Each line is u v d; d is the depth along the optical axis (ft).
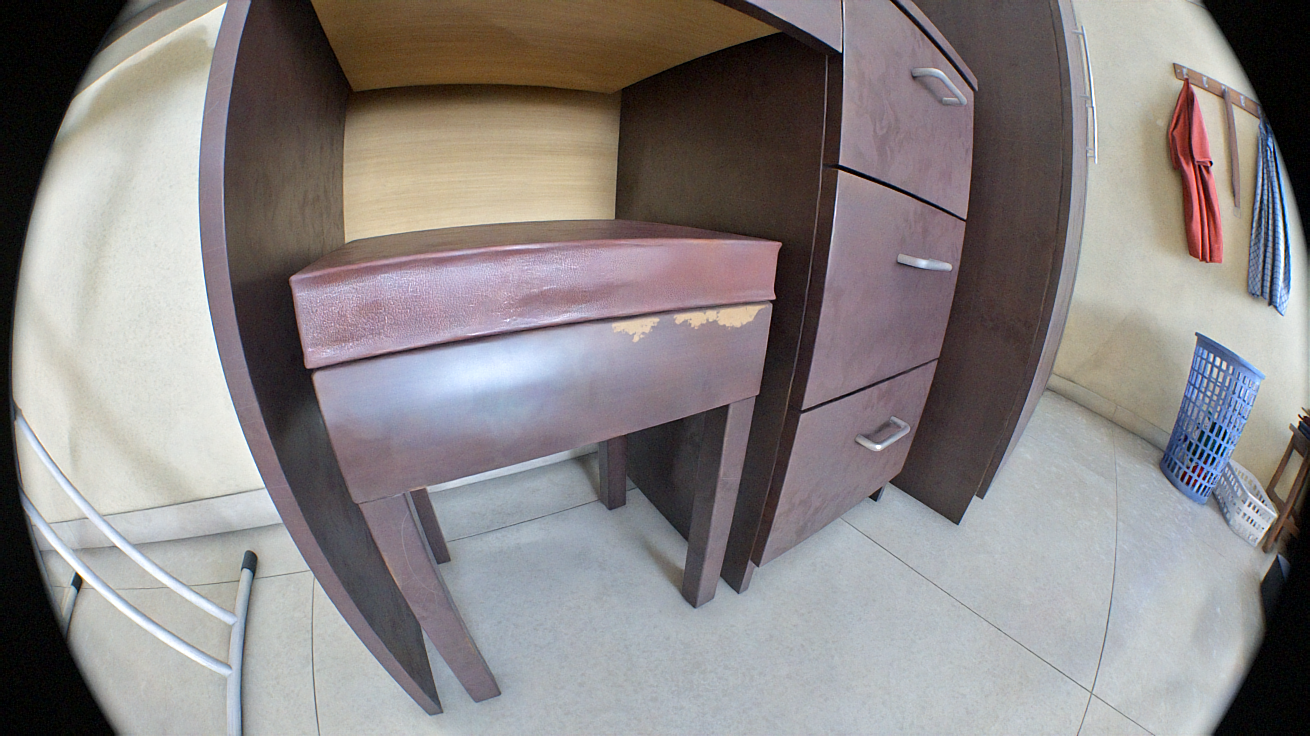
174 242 0.833
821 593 1.660
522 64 1.161
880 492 2.241
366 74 0.914
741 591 1.671
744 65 1.104
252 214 0.454
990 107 1.374
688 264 0.906
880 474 1.932
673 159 1.538
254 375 0.477
